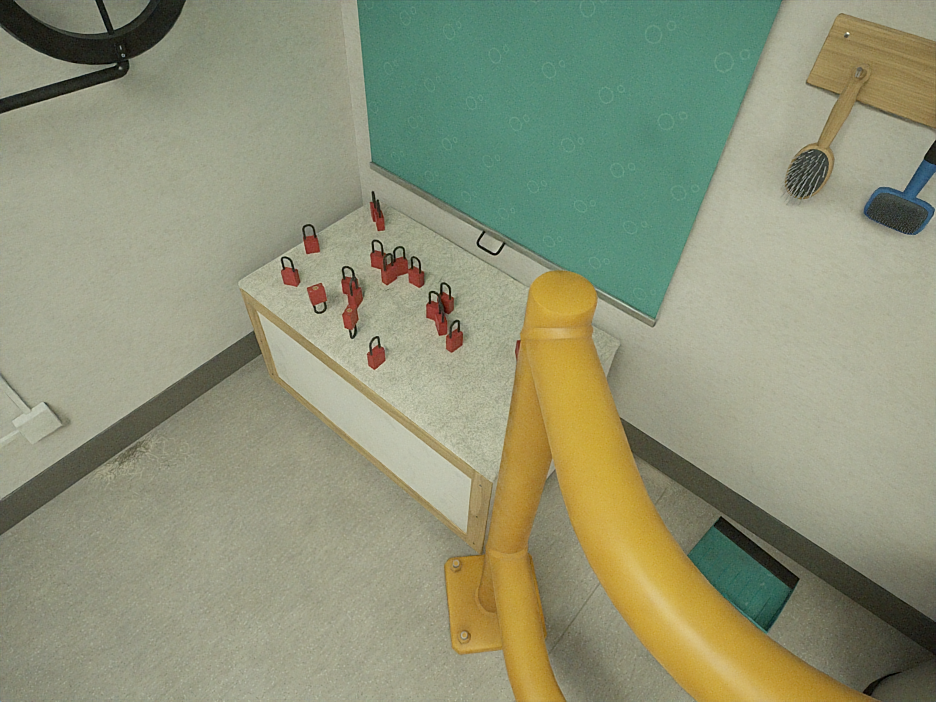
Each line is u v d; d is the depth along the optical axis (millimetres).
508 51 1247
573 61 1161
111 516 1609
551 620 1476
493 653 1423
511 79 1283
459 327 1400
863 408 1201
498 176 1477
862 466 1282
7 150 1125
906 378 1105
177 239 1519
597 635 1457
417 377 1380
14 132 1118
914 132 880
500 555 1171
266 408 1852
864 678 1410
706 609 486
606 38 1090
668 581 500
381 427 1485
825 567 1526
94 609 1453
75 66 1139
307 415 1841
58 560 1527
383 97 1588
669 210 1212
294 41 1478
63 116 1169
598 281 1458
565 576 1548
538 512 1660
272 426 1811
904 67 827
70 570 1512
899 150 906
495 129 1395
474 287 1578
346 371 1415
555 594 1517
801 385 1268
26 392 1416
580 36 1121
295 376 1711
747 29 929
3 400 1381
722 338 1336
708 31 969
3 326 1293
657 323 1439
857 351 1140
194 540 1575
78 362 1483
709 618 481
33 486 1562
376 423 1492
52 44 993
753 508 1580
